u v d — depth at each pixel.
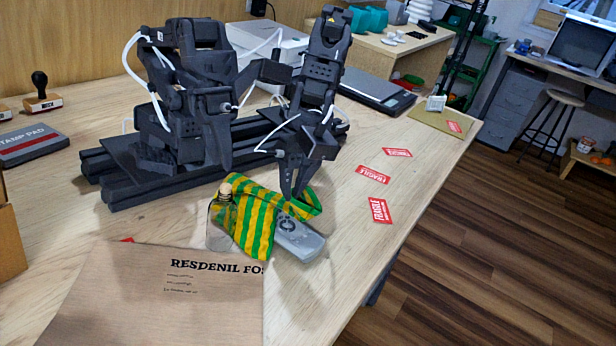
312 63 0.556
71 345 0.357
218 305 0.464
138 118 0.585
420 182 0.820
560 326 1.827
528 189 2.925
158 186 0.591
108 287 0.448
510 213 2.578
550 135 3.340
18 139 0.617
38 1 0.710
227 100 0.465
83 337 0.380
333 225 0.642
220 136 0.461
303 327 0.471
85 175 0.598
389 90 1.173
